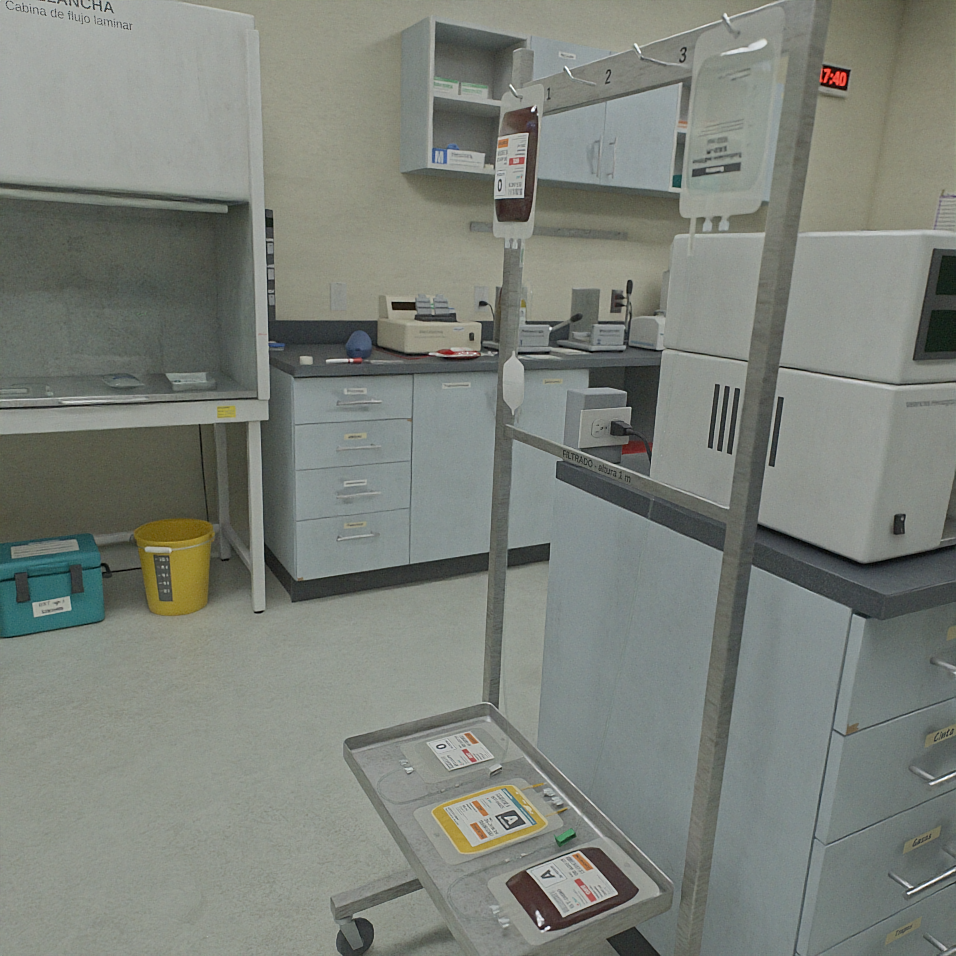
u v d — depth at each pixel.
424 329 3.130
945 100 4.418
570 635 1.561
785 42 0.813
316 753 2.112
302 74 3.154
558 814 1.242
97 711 2.266
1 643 2.630
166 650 2.623
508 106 3.293
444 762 1.349
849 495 1.038
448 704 2.369
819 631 1.049
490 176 3.432
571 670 1.569
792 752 1.107
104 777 1.987
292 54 3.119
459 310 3.725
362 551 3.028
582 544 1.499
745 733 1.180
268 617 2.888
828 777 1.061
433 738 1.425
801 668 1.080
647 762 1.387
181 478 3.312
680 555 1.268
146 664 2.530
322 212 3.319
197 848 1.763
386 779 1.308
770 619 1.119
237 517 3.465
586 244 3.965
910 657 1.061
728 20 0.819
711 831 1.024
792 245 0.841
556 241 3.880
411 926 1.580
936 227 4.514
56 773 1.996
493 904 1.064
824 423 1.061
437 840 1.176
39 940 1.521
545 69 3.330
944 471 1.060
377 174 3.389
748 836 1.194
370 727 2.237
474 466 3.172
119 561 3.273
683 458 1.299
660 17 3.850
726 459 1.218
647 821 1.402
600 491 1.436
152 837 1.791
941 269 0.948
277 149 3.177
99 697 2.336
